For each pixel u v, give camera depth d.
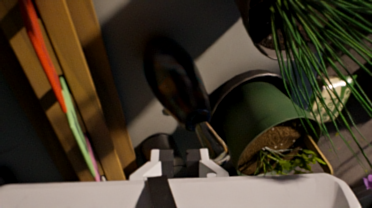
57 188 0.190
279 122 0.434
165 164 0.238
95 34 0.341
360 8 0.241
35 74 0.301
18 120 0.387
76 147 0.379
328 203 0.203
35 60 0.292
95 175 0.301
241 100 0.479
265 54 0.345
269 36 0.347
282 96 0.485
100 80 0.380
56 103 0.330
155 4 0.365
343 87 1.757
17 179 0.446
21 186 0.189
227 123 0.487
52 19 0.276
